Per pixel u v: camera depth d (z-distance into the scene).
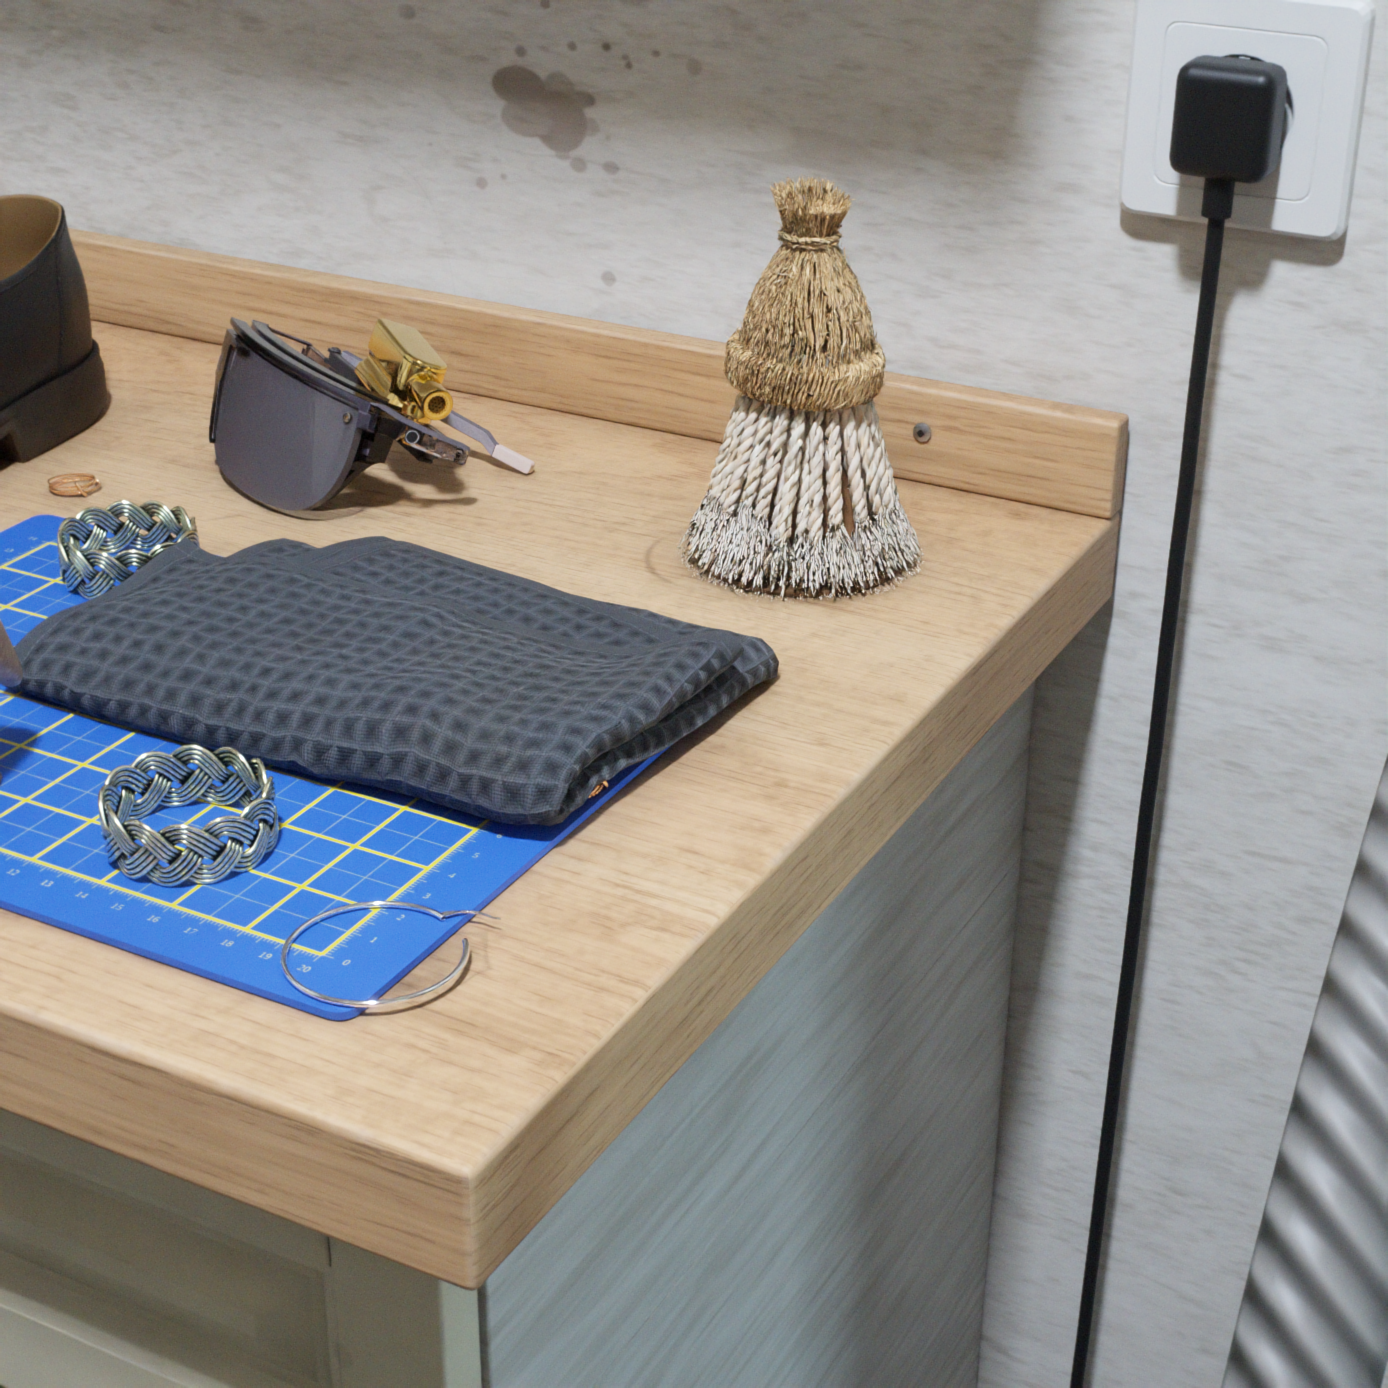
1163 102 0.844
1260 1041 0.993
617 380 0.993
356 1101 0.576
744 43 0.923
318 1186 0.580
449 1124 0.569
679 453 0.971
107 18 1.068
